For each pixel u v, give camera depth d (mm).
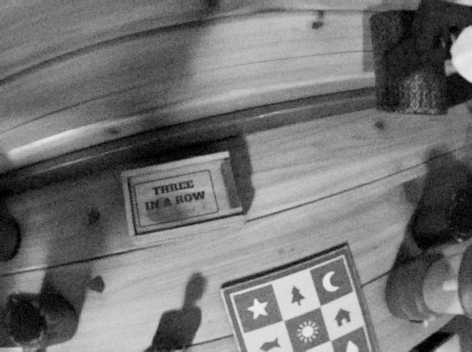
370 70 439
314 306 379
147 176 403
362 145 490
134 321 365
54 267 383
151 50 285
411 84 214
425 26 146
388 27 216
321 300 382
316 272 397
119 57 279
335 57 380
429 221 391
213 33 289
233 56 332
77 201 423
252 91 409
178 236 384
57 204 419
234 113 437
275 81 401
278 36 317
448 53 156
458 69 151
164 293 384
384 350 360
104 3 212
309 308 378
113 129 391
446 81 216
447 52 156
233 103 424
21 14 181
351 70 420
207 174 410
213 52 316
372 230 434
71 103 313
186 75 340
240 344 355
